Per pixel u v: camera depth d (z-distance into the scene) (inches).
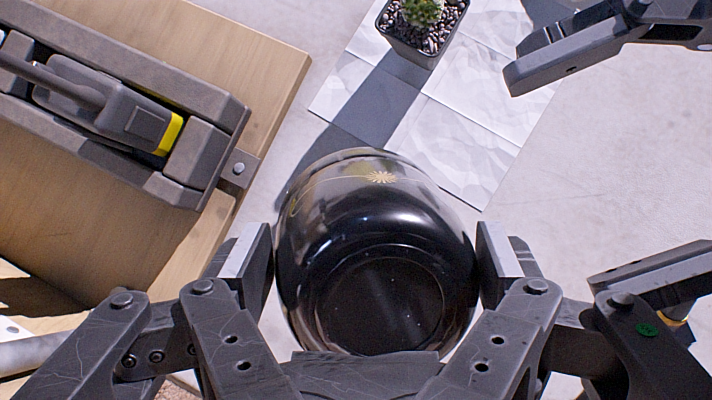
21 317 14.71
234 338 4.35
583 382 5.25
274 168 18.07
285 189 17.94
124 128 13.37
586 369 5.06
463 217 17.05
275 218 17.89
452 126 17.36
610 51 6.79
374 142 17.66
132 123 13.43
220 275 5.67
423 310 6.20
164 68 15.98
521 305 4.95
